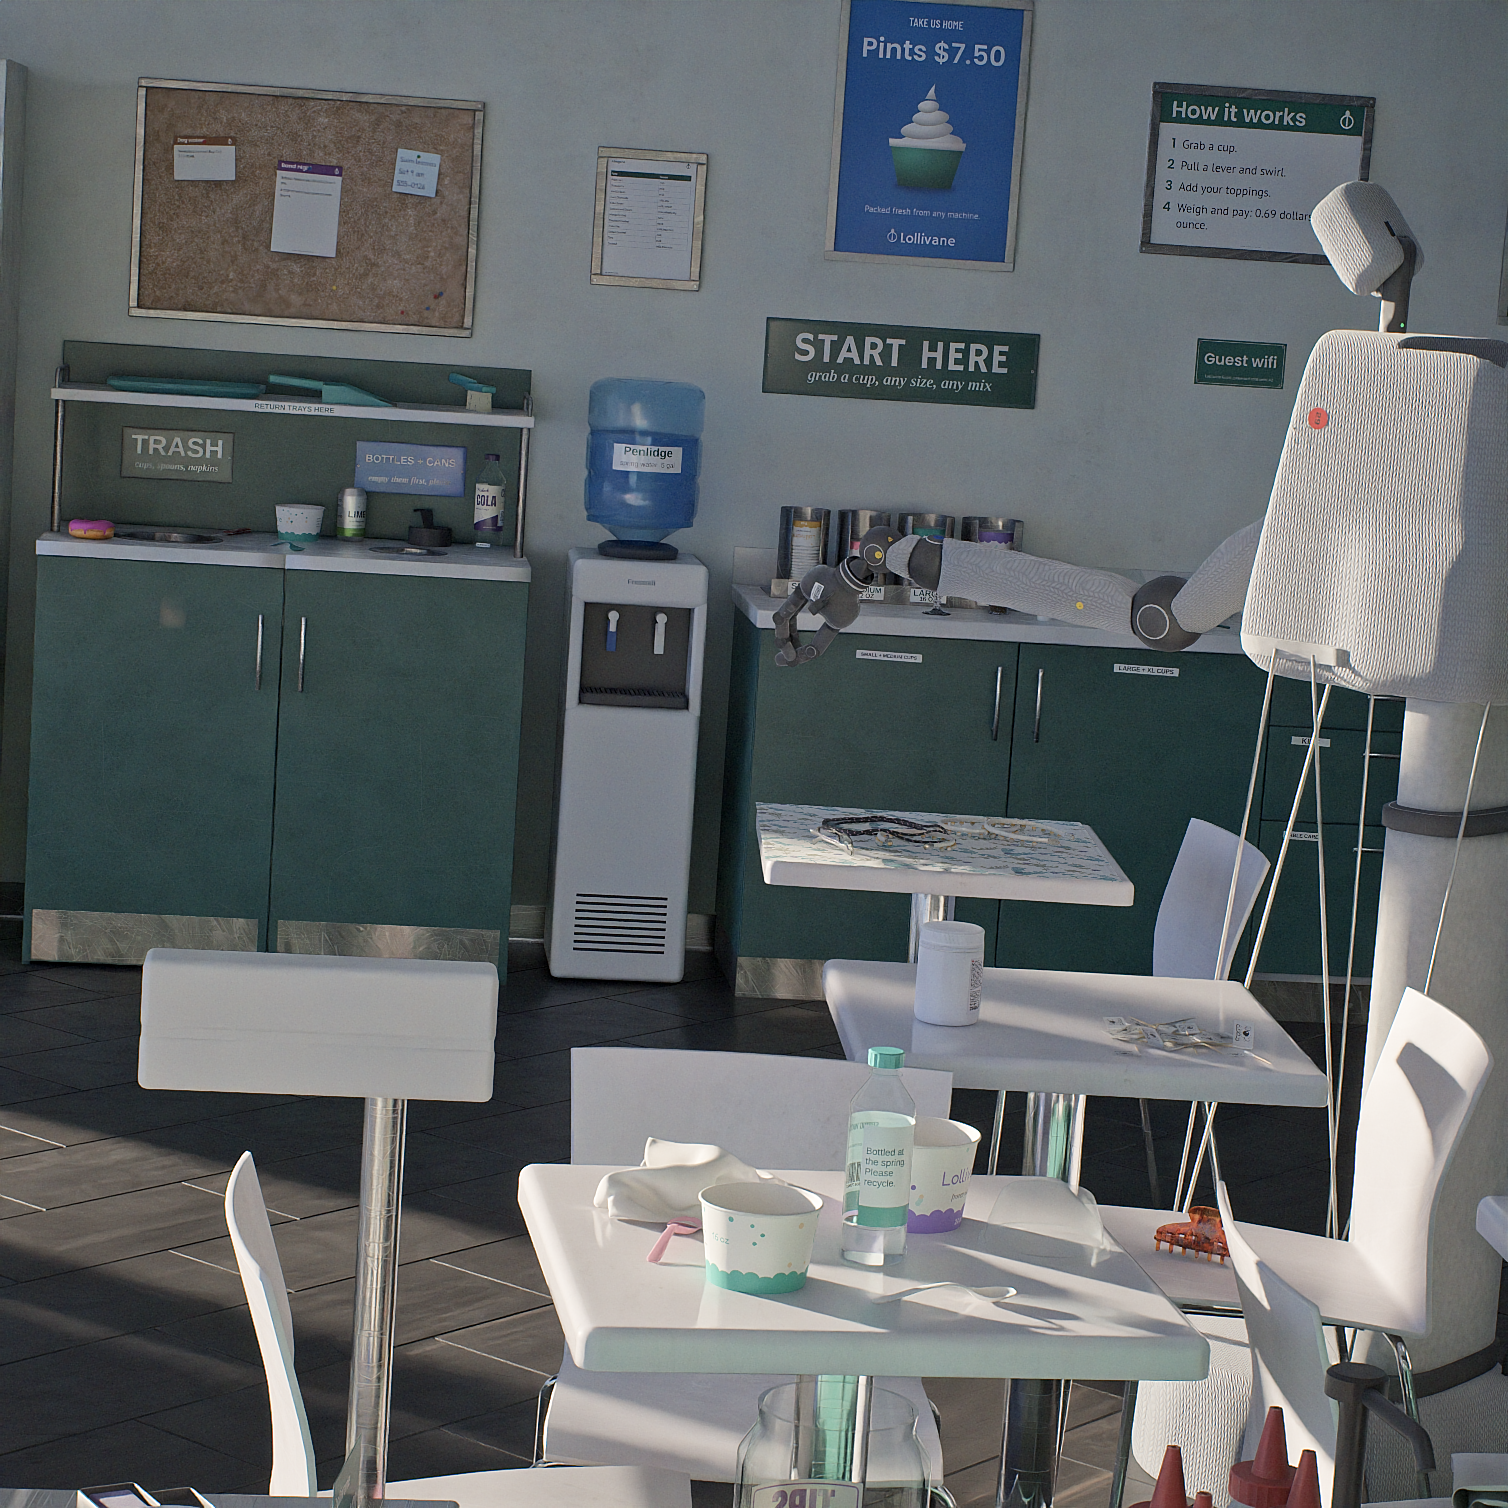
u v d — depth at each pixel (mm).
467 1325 5767
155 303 8539
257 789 8213
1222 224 8772
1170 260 8782
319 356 8595
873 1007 4658
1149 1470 5271
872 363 8732
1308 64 8747
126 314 8551
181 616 8139
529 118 8579
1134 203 8753
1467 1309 5199
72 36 8447
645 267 8647
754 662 8308
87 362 8537
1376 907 8467
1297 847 8427
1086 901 5727
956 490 8811
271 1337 3269
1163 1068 4424
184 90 8475
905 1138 3458
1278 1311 3466
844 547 8566
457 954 8313
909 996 4741
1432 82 8784
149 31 8462
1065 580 5767
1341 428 4999
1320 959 8472
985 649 8284
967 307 8749
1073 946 8407
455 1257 6139
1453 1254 5142
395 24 8517
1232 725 8369
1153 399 8828
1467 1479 3742
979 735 8312
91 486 8580
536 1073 7506
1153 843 8391
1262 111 8742
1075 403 8810
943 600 8536
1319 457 5022
